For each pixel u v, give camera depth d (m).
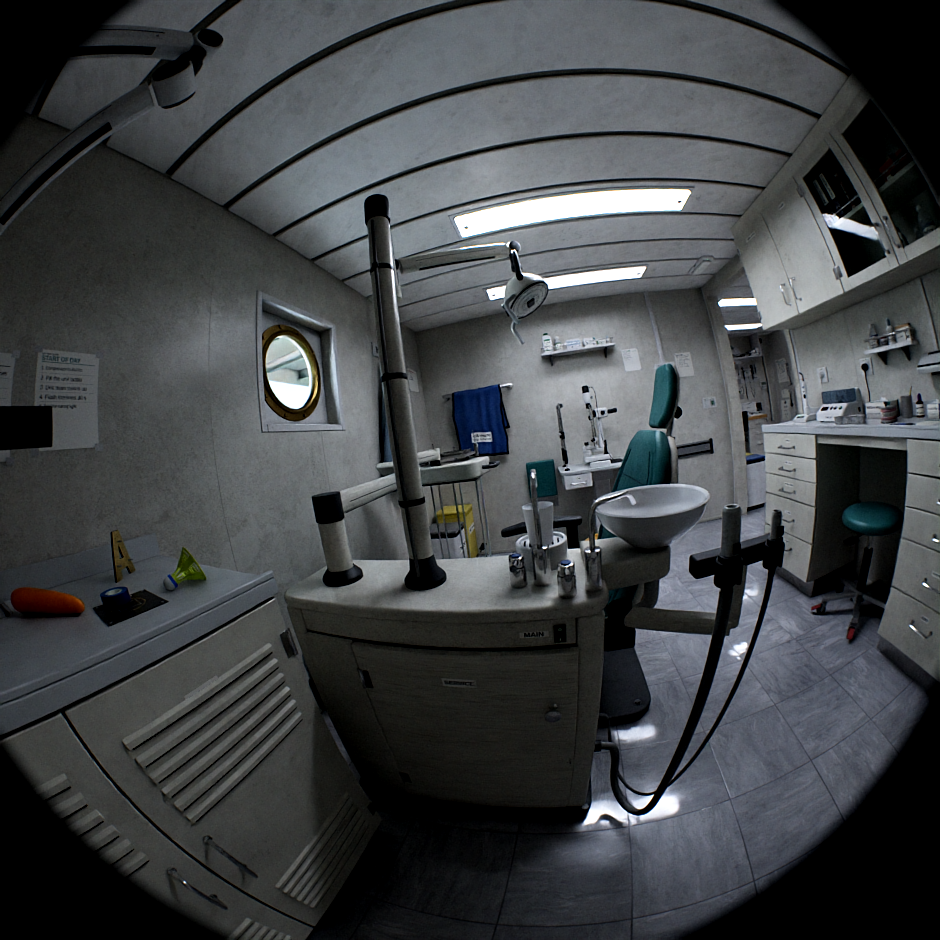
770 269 1.031
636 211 1.275
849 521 0.627
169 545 0.659
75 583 0.334
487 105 0.685
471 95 0.639
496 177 1.071
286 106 0.540
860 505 0.635
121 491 0.542
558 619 0.464
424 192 1.127
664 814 0.345
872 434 0.499
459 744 0.512
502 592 0.551
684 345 2.338
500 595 0.541
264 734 0.326
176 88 0.152
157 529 0.632
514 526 1.391
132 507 0.568
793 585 1.010
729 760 0.405
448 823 0.497
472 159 0.954
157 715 0.192
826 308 0.775
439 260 1.157
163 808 0.108
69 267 0.348
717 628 0.301
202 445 0.835
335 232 1.284
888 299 0.406
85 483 0.440
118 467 0.543
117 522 0.515
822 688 0.391
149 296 0.632
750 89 0.325
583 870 0.261
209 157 0.604
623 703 0.821
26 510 0.266
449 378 2.913
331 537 0.681
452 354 2.896
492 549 2.872
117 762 0.101
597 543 0.622
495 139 0.850
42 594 0.188
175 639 0.267
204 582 0.441
